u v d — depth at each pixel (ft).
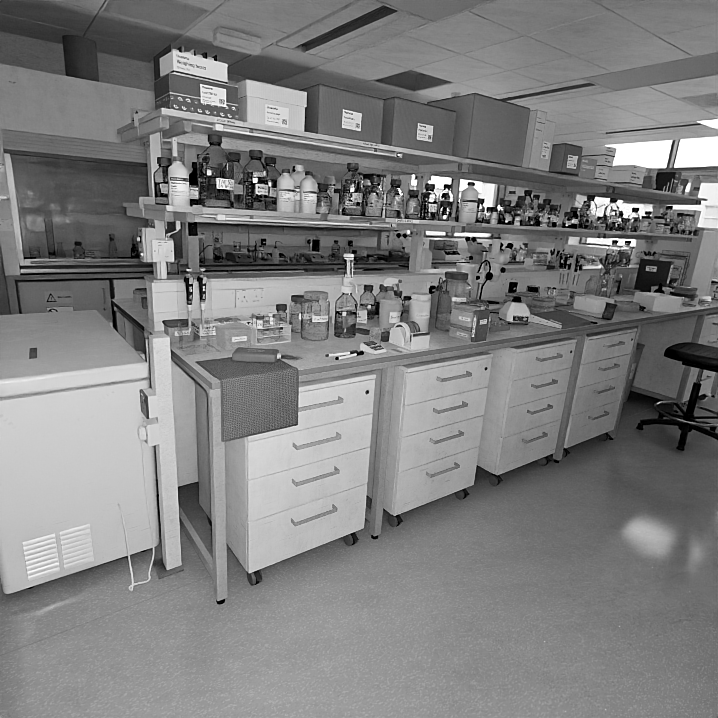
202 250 15.763
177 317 7.167
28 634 5.498
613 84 14.610
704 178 25.387
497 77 14.578
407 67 14.117
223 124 5.904
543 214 10.361
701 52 11.627
